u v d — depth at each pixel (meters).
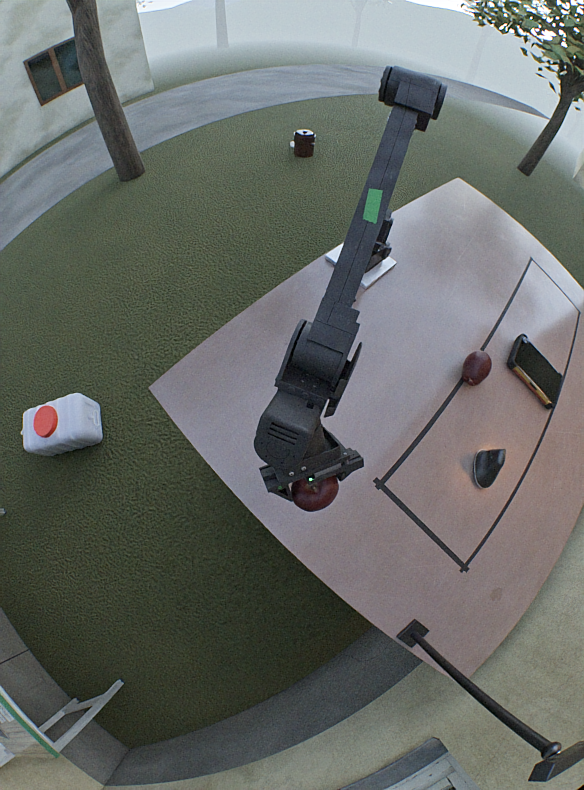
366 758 0.324
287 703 0.829
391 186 0.253
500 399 0.644
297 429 0.279
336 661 0.990
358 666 0.860
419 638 0.416
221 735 0.707
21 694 0.475
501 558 0.506
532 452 0.595
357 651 0.974
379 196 0.259
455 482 0.577
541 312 0.753
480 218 0.904
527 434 0.611
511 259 0.831
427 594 0.491
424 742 0.277
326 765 0.349
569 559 0.507
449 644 0.436
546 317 0.748
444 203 0.915
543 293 0.787
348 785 0.213
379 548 0.533
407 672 0.650
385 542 0.537
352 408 0.633
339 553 0.531
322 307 0.293
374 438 0.611
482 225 0.887
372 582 0.508
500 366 0.676
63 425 1.174
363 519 0.555
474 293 0.756
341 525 0.551
